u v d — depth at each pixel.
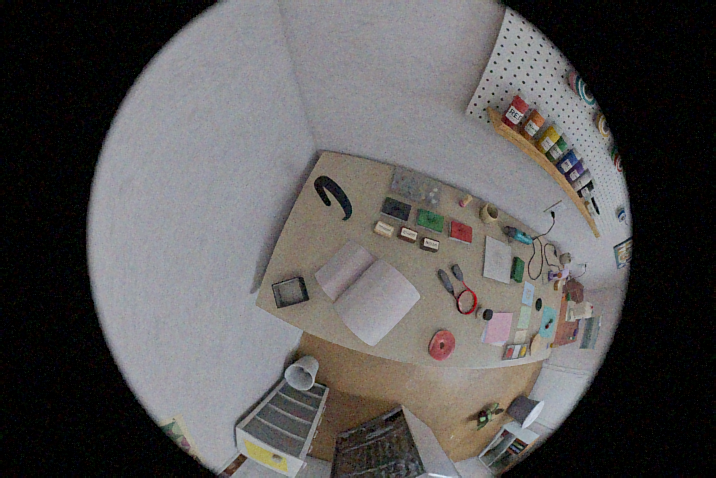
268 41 0.151
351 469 0.346
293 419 0.540
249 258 0.441
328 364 1.127
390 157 0.557
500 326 0.395
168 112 0.076
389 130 0.444
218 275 0.320
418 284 0.455
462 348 0.390
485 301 0.430
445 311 0.429
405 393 1.025
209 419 0.157
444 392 0.995
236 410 0.339
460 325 0.413
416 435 0.555
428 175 0.570
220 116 0.188
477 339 0.394
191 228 0.218
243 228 0.385
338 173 0.565
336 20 0.138
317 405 0.815
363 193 0.540
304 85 0.341
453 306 0.432
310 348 1.168
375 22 0.137
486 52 0.111
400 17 0.112
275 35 0.149
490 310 0.375
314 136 0.557
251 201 0.387
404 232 0.469
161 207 0.137
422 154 0.488
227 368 0.347
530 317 0.391
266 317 0.613
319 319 0.430
